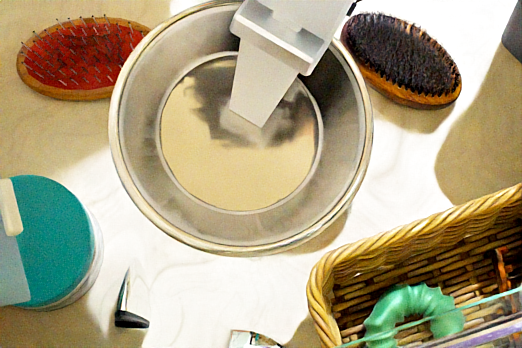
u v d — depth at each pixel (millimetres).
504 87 760
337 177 423
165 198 417
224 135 436
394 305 692
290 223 418
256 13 359
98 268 713
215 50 441
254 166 434
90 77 747
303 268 729
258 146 436
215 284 727
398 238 659
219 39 437
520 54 746
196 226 413
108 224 737
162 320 721
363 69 744
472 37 769
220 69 441
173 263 731
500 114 755
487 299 319
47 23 773
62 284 660
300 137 439
